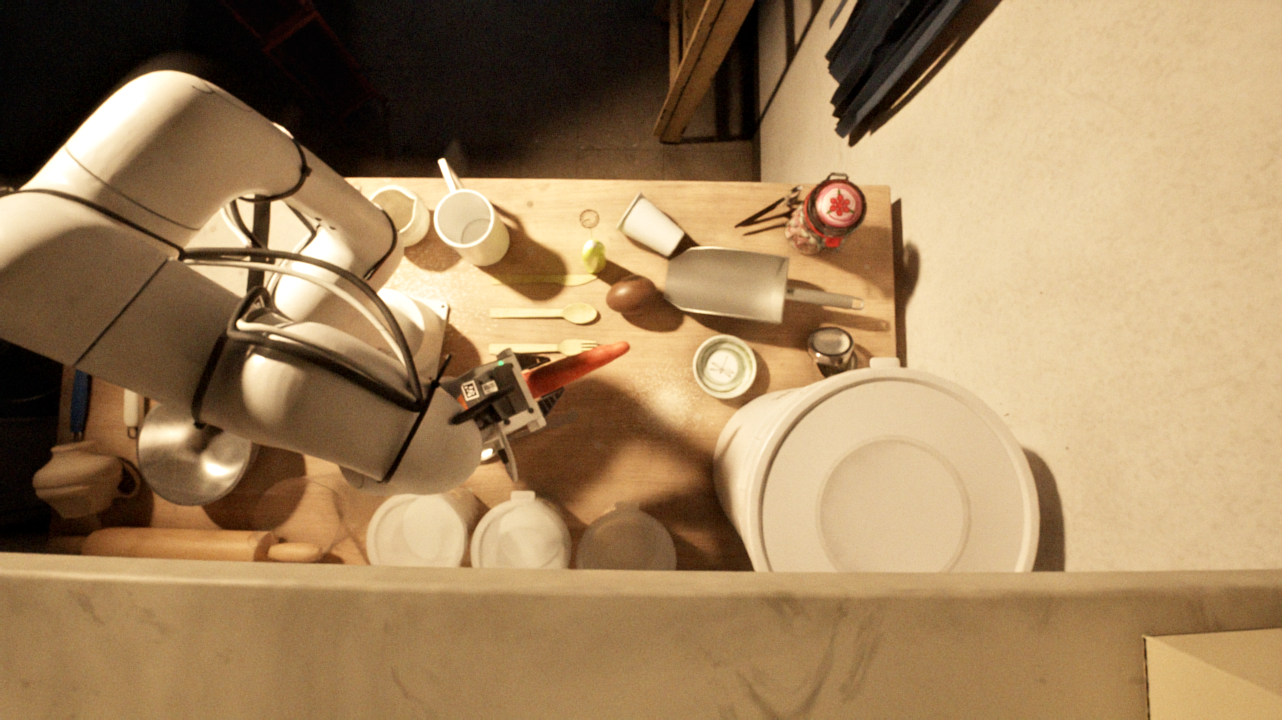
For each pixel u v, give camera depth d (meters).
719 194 0.774
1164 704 0.157
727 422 0.747
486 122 1.702
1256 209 0.340
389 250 0.494
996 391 0.591
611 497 0.739
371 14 1.735
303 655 0.166
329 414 0.285
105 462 0.697
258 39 1.247
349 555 0.734
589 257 0.677
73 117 1.711
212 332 0.278
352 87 1.638
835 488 0.472
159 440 0.705
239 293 0.762
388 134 1.700
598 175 1.685
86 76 1.723
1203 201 0.374
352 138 1.699
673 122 1.563
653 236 0.720
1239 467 0.349
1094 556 0.461
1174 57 0.394
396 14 1.734
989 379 0.602
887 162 0.839
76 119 1.711
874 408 0.477
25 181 1.694
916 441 0.474
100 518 0.739
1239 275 0.351
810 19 1.179
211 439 0.747
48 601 0.168
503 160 1.691
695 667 0.165
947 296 0.683
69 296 0.235
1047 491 0.516
